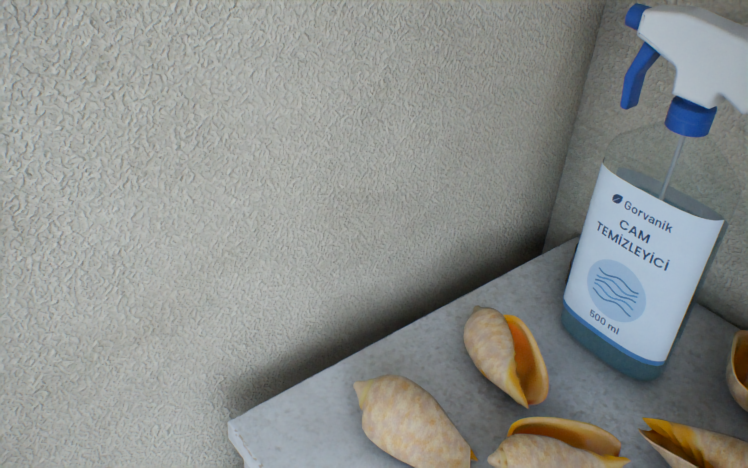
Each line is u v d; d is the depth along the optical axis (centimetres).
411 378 53.5
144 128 39.2
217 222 45.6
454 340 56.9
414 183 56.2
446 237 62.8
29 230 37.9
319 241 52.6
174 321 47.5
